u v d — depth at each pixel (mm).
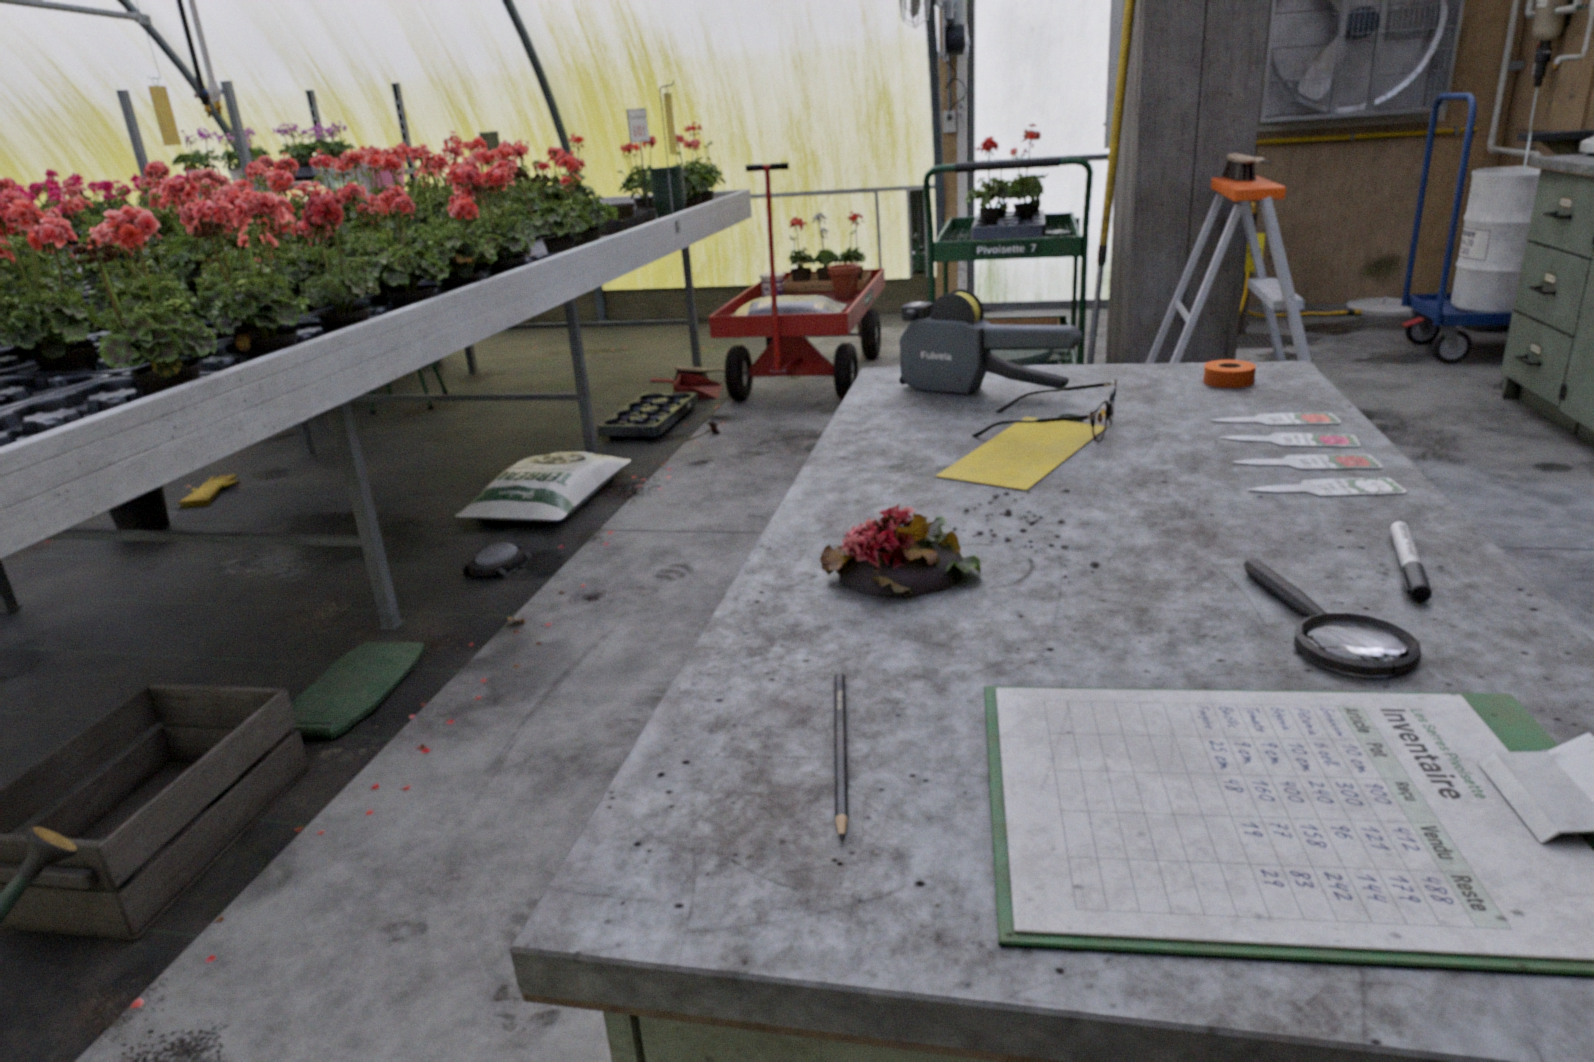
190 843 1893
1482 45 5339
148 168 3432
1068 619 769
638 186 5215
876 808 578
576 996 501
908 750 628
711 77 5896
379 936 1749
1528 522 2990
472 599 2979
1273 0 5293
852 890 519
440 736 2315
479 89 6177
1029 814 557
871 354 5349
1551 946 451
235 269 2447
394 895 1840
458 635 2772
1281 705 637
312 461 4368
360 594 3063
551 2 5624
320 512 3762
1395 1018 428
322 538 2777
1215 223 3388
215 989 1662
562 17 5699
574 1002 504
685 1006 488
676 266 6743
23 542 1531
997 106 5992
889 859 539
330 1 5765
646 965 484
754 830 568
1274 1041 425
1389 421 3920
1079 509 967
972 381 1349
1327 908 481
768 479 3774
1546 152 5022
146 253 3022
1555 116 4905
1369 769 574
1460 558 820
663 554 3192
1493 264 4471
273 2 5812
